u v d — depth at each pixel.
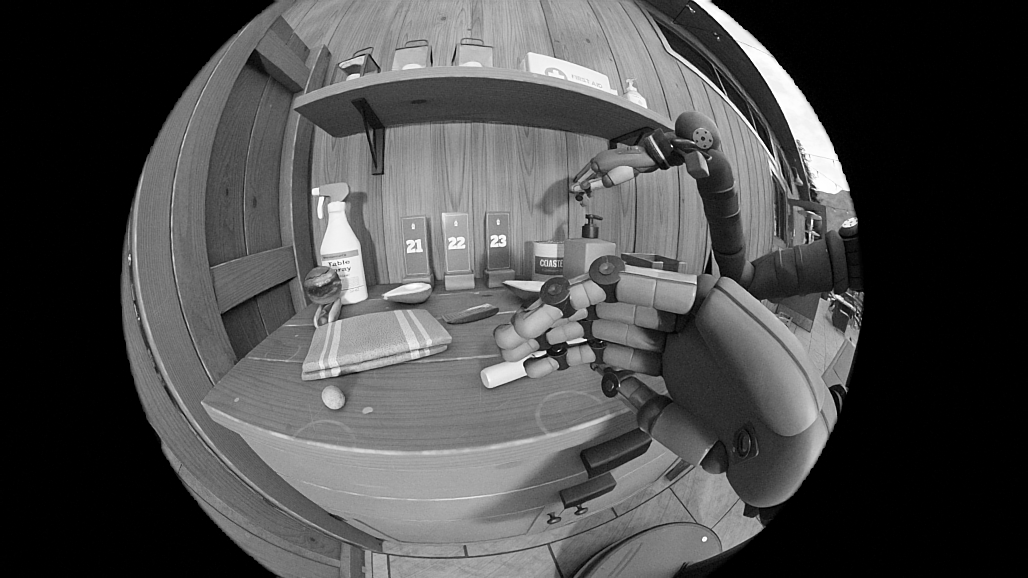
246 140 0.212
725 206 0.202
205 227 0.152
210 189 0.157
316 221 0.560
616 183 0.287
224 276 0.215
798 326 1.185
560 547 0.394
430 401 0.198
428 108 0.431
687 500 0.395
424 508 0.223
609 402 0.183
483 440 0.154
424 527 0.283
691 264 0.884
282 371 0.206
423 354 0.268
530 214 0.680
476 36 0.431
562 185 0.668
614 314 0.088
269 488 0.147
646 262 0.528
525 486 0.230
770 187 0.963
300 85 0.279
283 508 0.148
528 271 0.734
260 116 0.220
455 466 0.150
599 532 0.424
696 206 0.794
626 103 0.363
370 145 0.449
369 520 0.240
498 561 0.355
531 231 0.697
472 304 0.455
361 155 0.531
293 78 0.234
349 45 0.344
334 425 0.149
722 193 0.191
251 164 0.262
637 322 0.082
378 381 0.221
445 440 0.153
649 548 0.185
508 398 0.203
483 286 0.577
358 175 0.549
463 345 0.304
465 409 0.189
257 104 0.186
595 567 0.190
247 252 0.309
